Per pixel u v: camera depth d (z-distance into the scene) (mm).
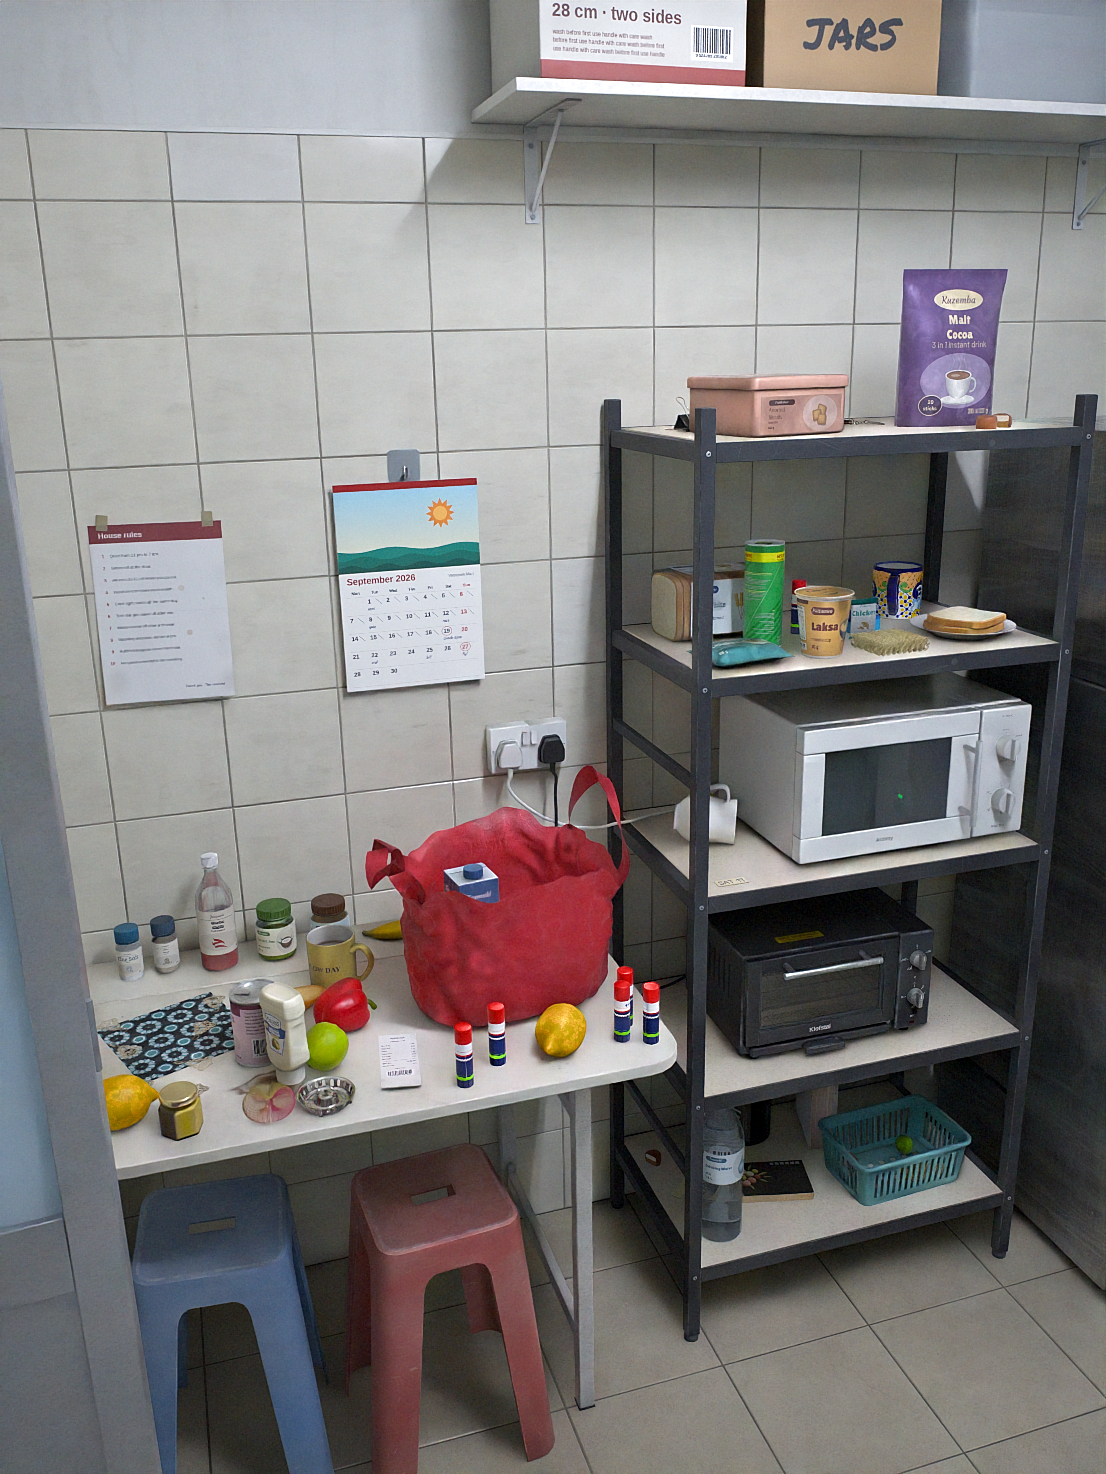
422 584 2165
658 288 2162
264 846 2225
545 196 2063
